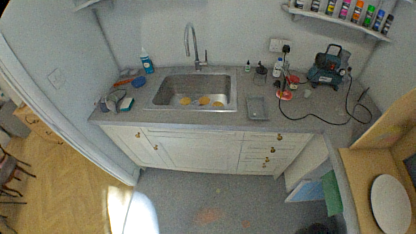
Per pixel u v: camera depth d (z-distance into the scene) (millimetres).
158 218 1202
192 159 1135
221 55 994
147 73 1029
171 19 802
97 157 898
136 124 757
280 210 1219
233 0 701
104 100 774
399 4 418
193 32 796
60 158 1563
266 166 1159
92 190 1327
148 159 1231
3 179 841
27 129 1822
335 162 569
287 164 1108
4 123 1374
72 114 689
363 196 435
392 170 476
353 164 529
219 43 924
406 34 444
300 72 1004
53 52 500
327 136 650
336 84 853
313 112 748
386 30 532
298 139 827
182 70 1032
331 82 841
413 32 392
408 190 384
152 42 927
